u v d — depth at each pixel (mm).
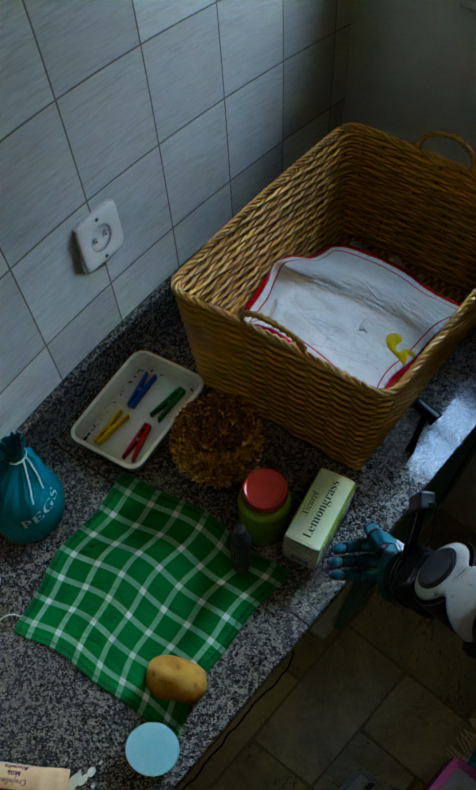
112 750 865
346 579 717
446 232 739
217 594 856
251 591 849
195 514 867
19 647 894
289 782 1714
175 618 862
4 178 502
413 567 536
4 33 354
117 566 879
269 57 565
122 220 670
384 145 657
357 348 788
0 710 893
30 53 389
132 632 868
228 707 845
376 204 765
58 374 824
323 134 775
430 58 568
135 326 845
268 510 746
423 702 1672
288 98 656
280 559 847
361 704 1697
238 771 1735
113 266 729
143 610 869
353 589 1320
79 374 836
